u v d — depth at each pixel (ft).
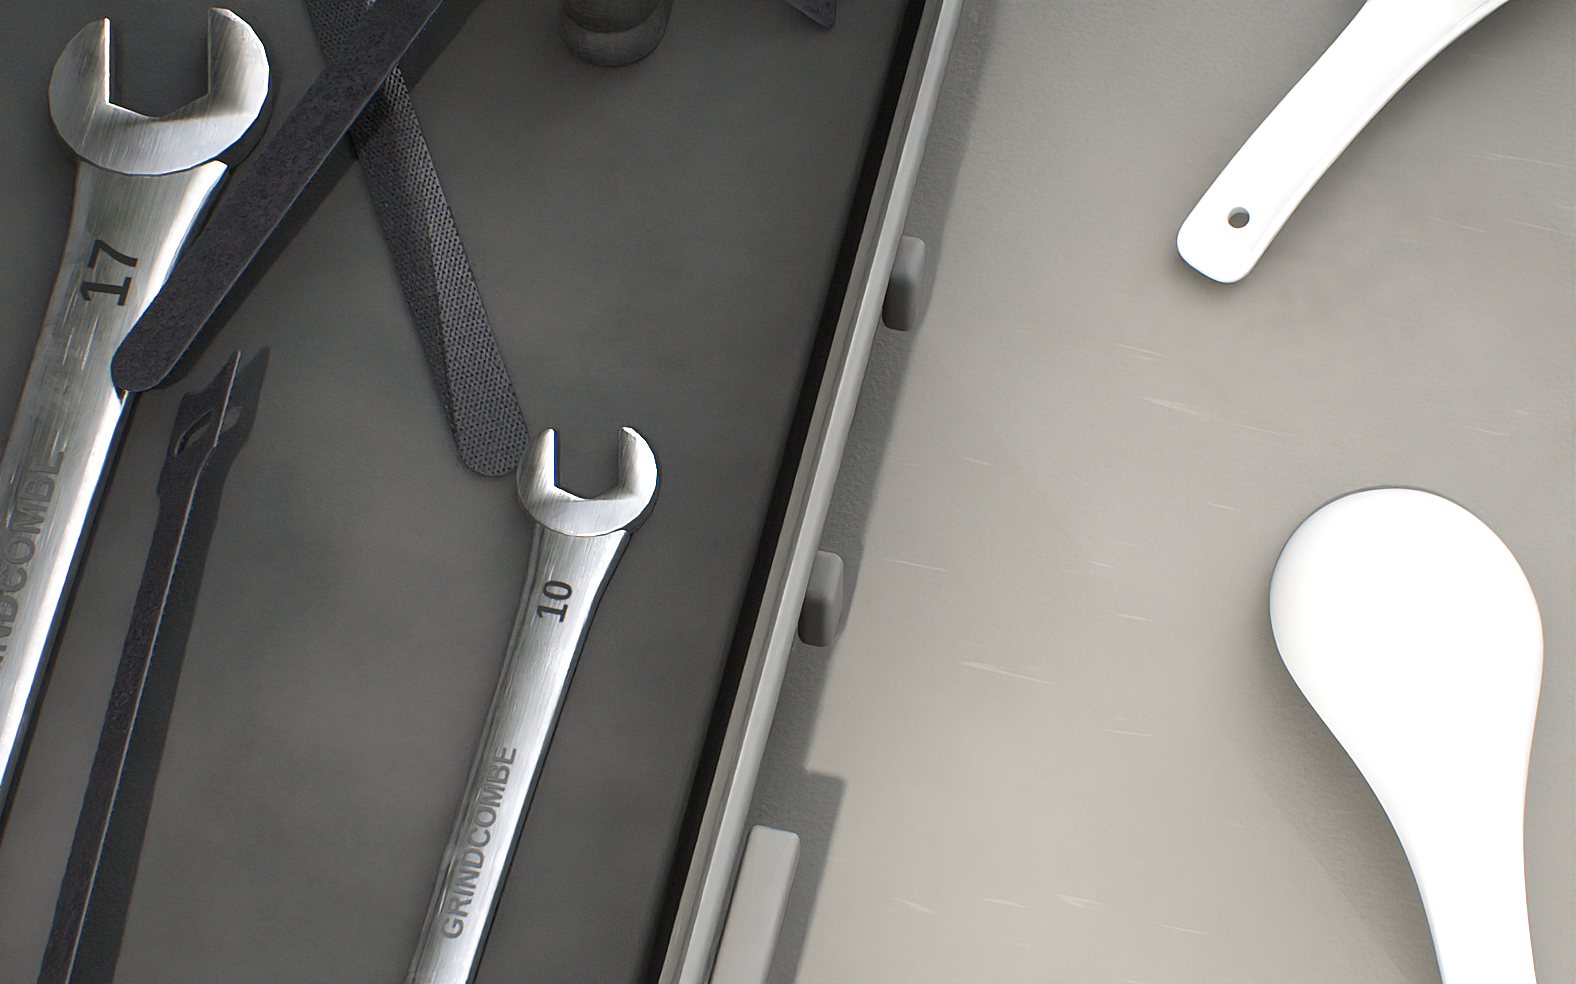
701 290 2.079
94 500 1.989
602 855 1.910
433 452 2.027
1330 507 2.087
